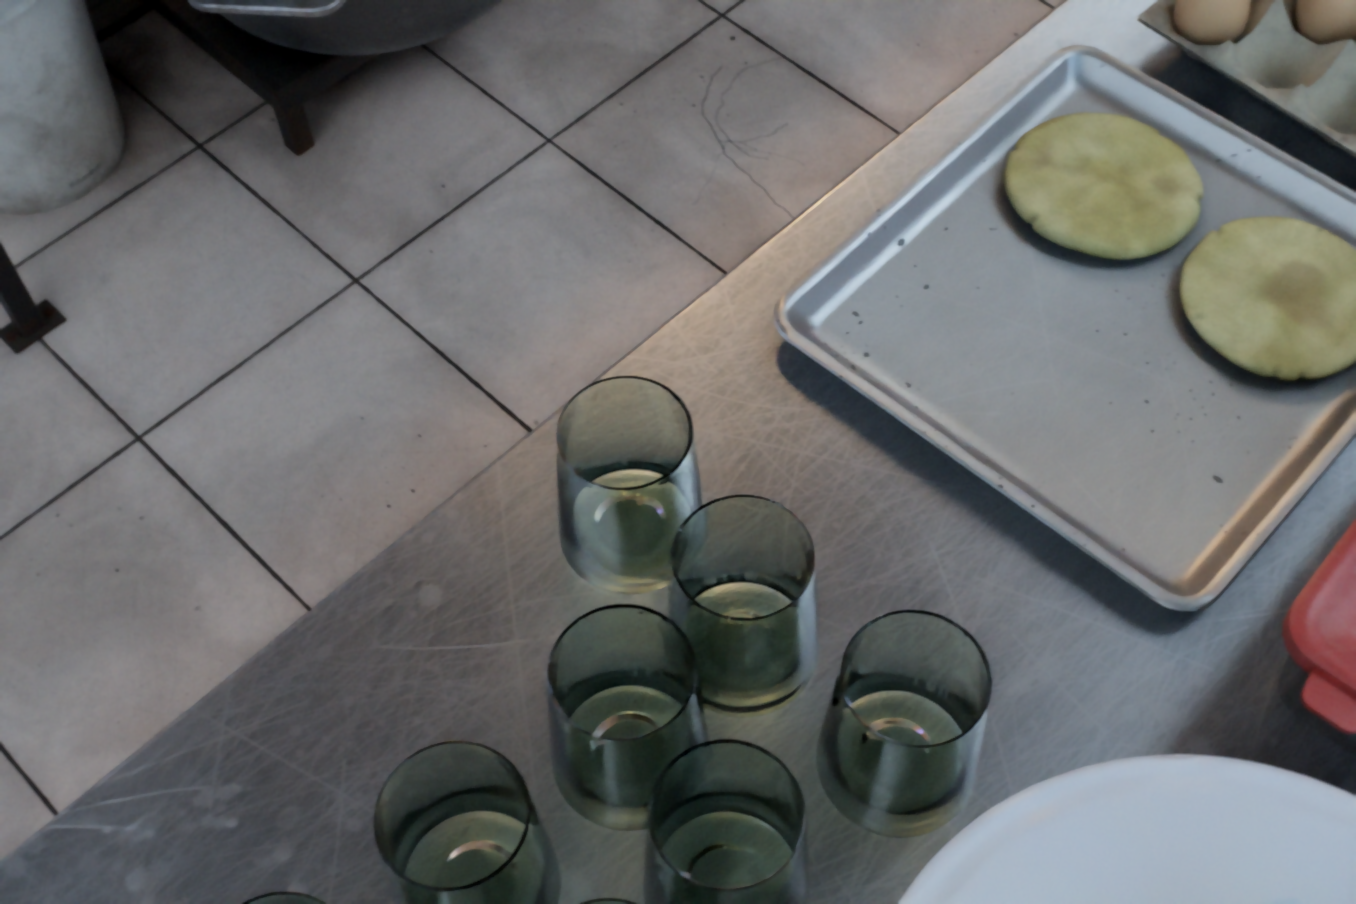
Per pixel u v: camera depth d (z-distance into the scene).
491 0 2.088
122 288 2.087
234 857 0.749
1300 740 0.769
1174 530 0.830
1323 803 0.607
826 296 0.909
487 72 2.281
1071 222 0.923
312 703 0.790
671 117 2.227
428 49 2.308
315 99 2.260
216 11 1.800
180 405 1.987
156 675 1.794
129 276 2.098
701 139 2.204
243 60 2.134
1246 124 0.979
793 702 0.784
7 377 2.016
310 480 1.925
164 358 2.026
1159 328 0.898
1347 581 0.731
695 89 2.254
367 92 2.265
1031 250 0.930
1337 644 0.714
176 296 2.078
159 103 2.262
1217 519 0.833
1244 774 0.614
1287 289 0.896
